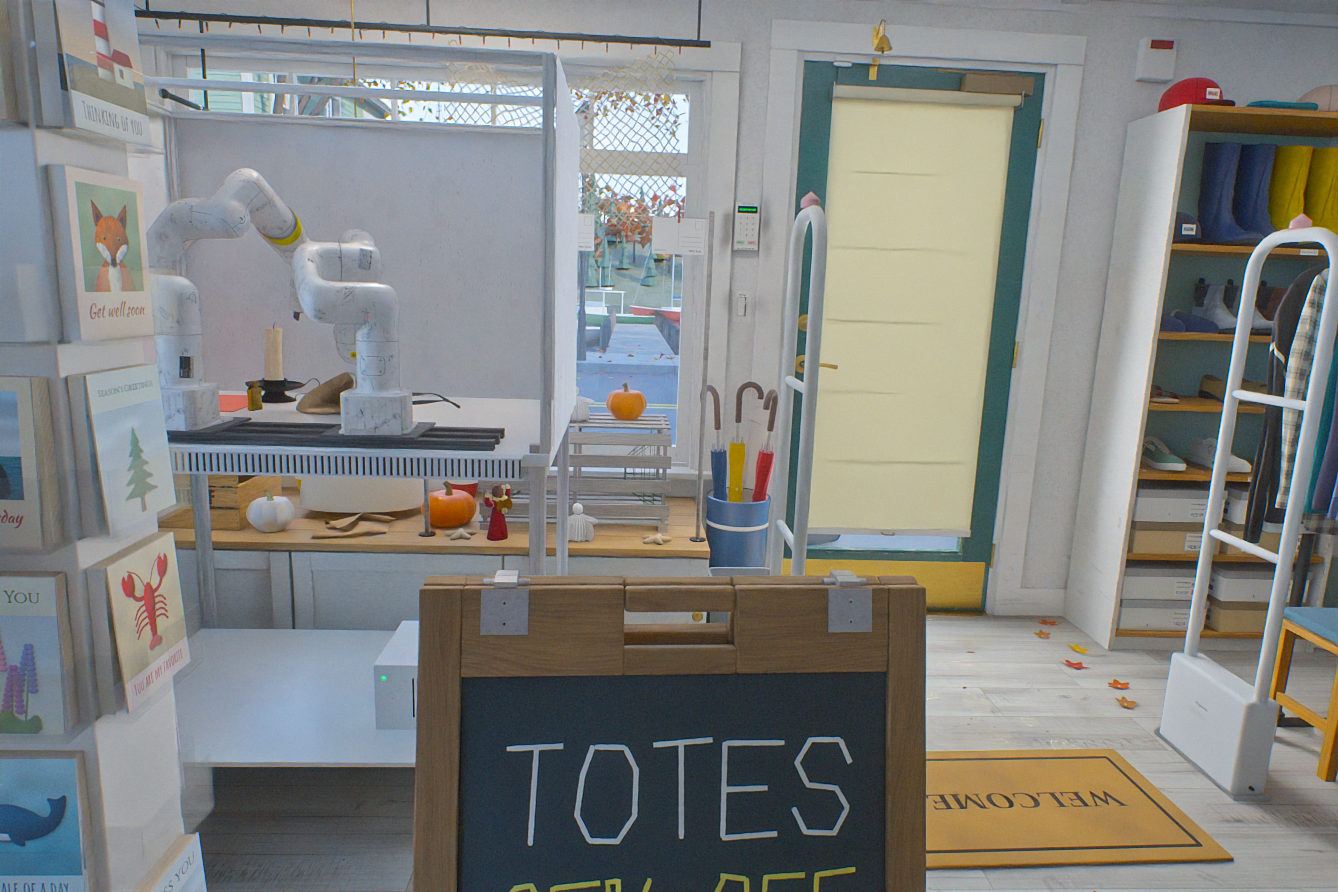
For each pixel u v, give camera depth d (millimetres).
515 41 2783
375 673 1829
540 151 2200
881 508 3158
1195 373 3112
